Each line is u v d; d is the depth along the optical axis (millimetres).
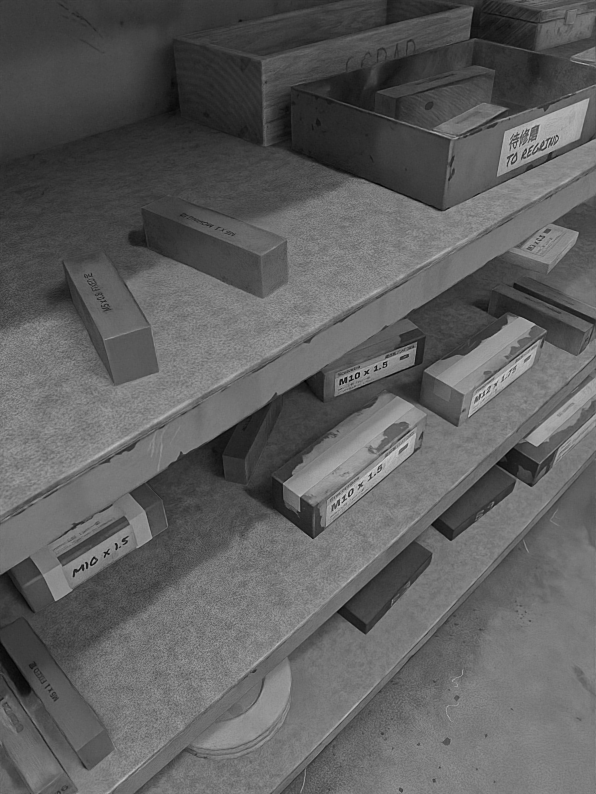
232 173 542
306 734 813
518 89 662
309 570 613
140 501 623
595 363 873
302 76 576
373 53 627
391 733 944
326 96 574
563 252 1035
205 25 651
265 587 600
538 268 1007
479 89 618
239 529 650
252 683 558
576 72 610
